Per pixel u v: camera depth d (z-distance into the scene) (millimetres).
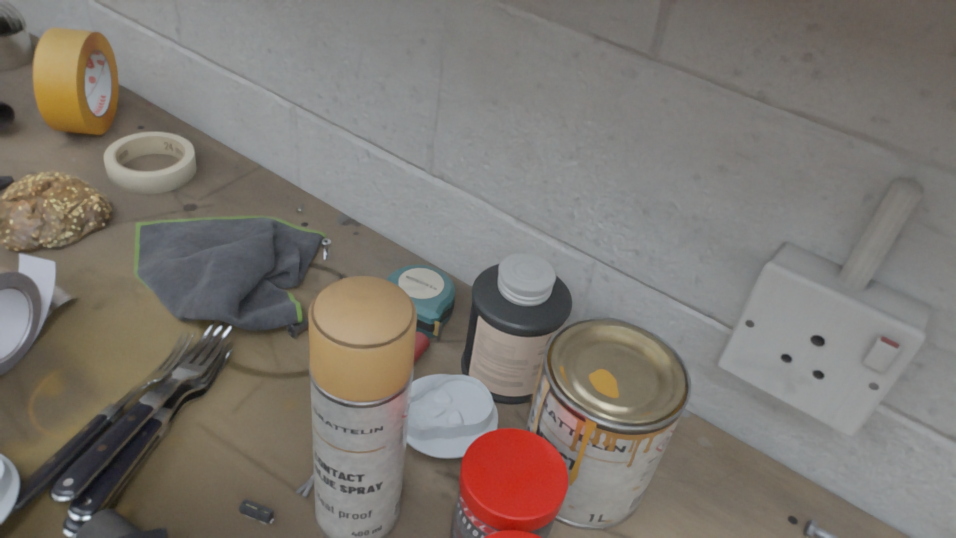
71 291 740
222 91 934
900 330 518
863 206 535
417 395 639
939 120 480
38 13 1120
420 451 613
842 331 544
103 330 706
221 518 575
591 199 675
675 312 681
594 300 733
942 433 583
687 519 621
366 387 449
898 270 543
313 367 461
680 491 641
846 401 570
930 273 530
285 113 880
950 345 546
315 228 858
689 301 664
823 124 526
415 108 750
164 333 712
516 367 661
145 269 754
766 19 513
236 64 890
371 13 724
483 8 645
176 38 939
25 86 1021
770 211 579
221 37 882
